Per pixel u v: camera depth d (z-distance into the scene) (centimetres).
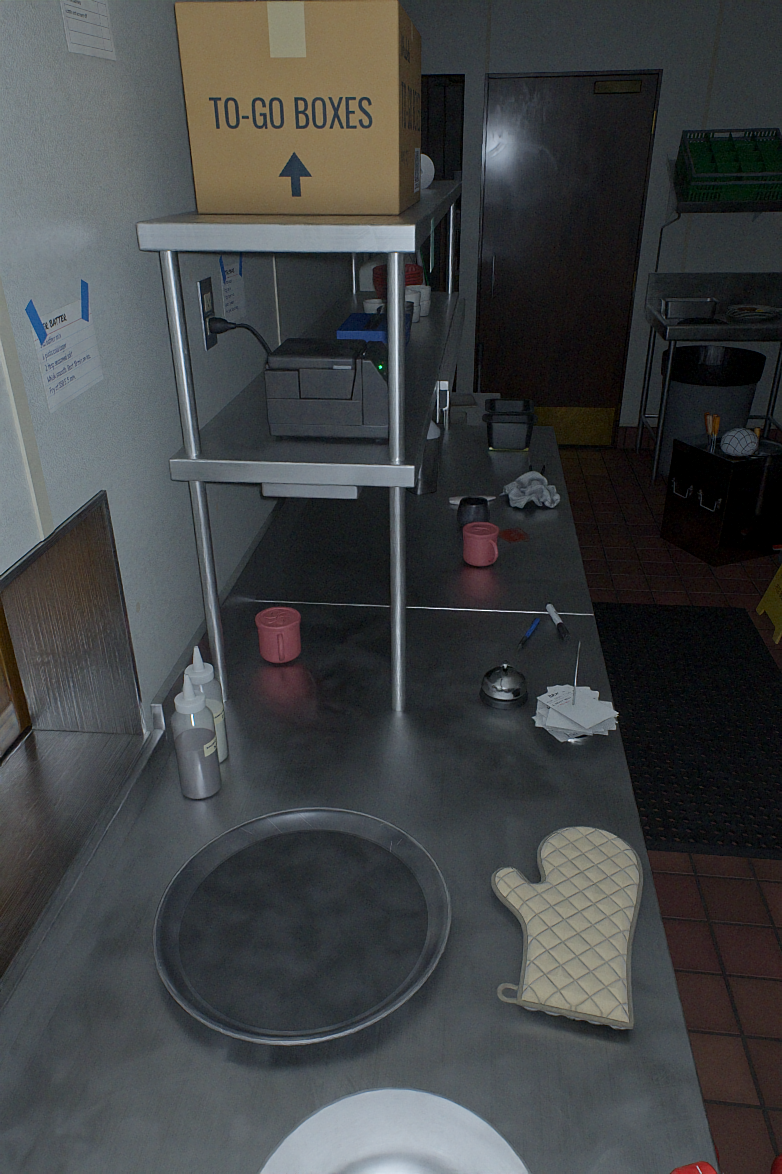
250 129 121.0
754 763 277.9
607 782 130.2
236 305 170.3
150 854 117.5
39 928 99.7
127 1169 81.8
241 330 175.2
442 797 127.3
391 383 121.9
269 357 130.9
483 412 341.3
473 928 106.0
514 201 515.7
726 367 478.1
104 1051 92.2
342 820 120.7
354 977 99.2
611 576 403.2
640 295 532.4
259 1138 84.1
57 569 118.6
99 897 110.9
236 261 170.2
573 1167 81.7
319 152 121.4
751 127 488.1
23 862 107.3
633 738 289.7
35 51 94.6
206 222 113.1
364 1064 90.5
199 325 149.6
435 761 134.8
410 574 195.0
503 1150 75.4
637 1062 90.7
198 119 121.1
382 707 148.1
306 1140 76.8
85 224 106.8
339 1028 91.9
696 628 356.4
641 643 345.7
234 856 116.2
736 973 208.9
